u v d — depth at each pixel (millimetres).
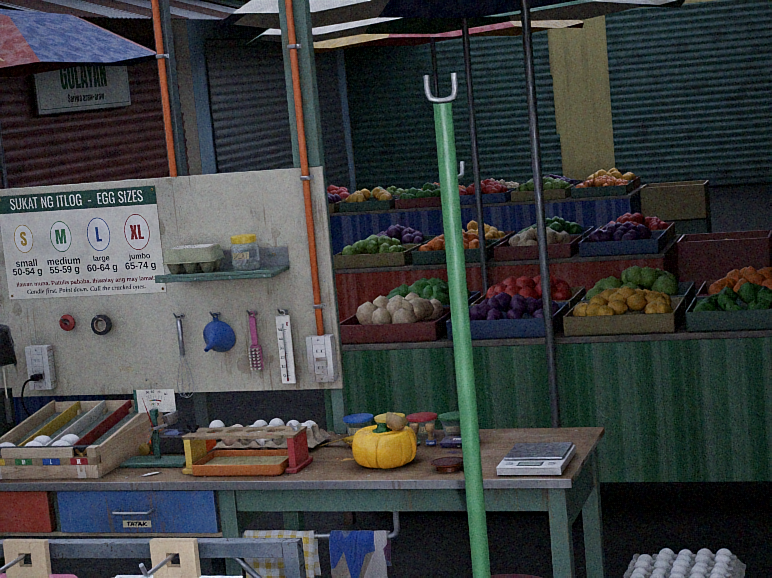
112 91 13989
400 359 6029
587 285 8110
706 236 8408
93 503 3980
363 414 4197
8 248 4445
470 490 2061
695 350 5689
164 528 3931
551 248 8158
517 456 3717
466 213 11754
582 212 11495
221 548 1914
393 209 11939
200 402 4443
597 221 11474
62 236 4389
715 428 5714
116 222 4332
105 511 3973
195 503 3894
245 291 4254
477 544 2070
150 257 4319
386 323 6096
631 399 5788
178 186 4262
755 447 5682
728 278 6165
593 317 5805
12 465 4066
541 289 6339
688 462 5764
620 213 11415
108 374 4419
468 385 2039
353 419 4147
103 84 13829
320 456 4019
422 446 4028
